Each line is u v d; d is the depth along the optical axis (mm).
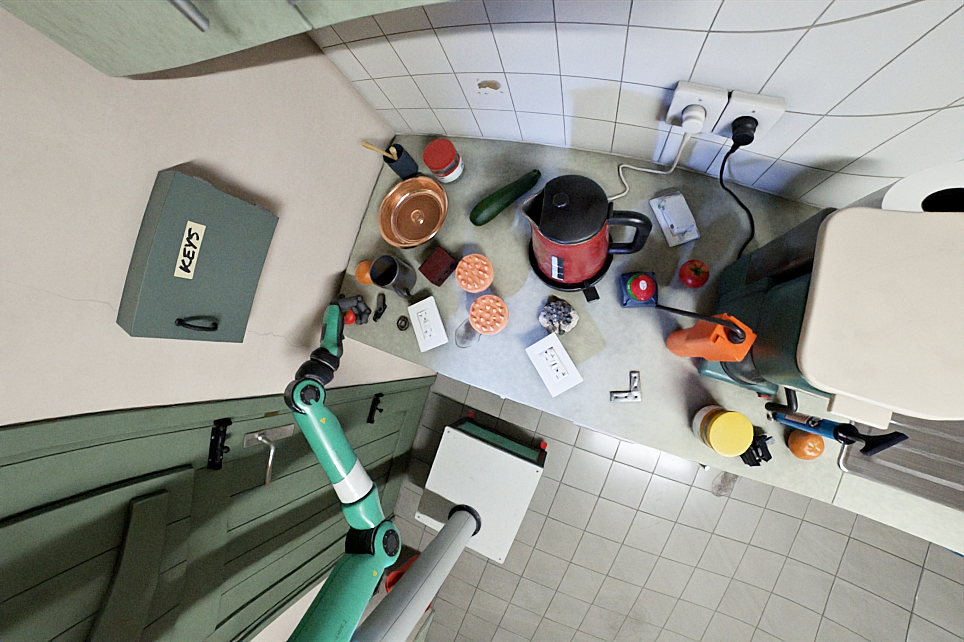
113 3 187
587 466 1435
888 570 1010
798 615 1076
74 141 292
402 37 460
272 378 712
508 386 674
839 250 259
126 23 200
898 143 349
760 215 542
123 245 354
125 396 401
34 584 361
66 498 366
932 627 979
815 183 455
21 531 336
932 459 428
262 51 429
